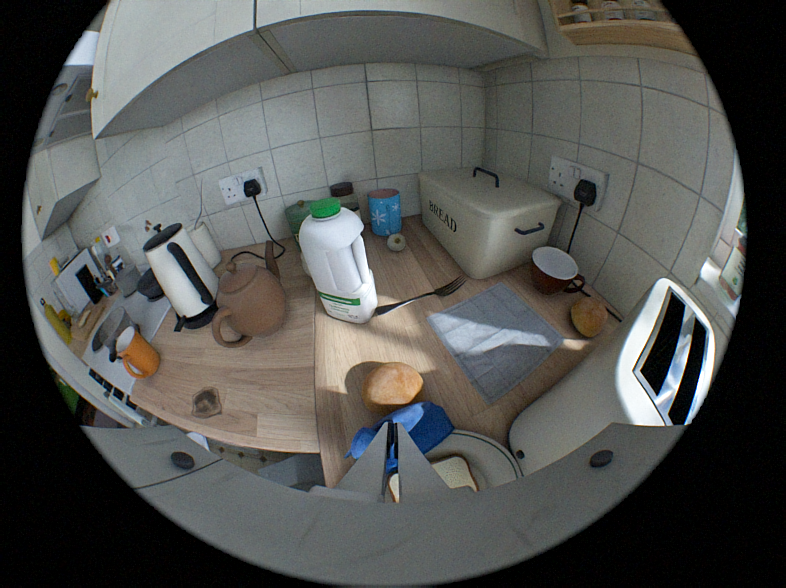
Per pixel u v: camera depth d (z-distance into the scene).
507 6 0.185
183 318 0.288
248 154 0.499
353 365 0.274
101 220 0.335
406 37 0.291
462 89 0.533
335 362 0.279
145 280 0.398
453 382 0.232
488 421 0.167
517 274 0.406
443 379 0.239
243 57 0.232
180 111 0.327
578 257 0.352
